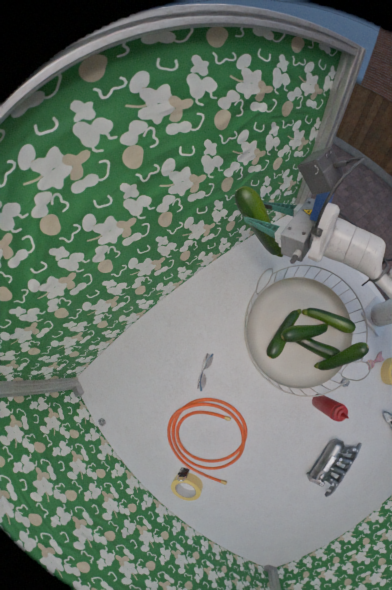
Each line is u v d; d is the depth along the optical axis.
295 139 0.346
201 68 0.099
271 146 0.338
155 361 0.613
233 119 0.224
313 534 0.437
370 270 0.245
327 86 0.183
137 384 0.595
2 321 0.169
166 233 0.406
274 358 0.575
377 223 1.602
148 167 0.229
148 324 0.639
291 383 0.585
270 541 0.436
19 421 0.222
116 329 0.580
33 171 0.085
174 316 0.646
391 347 0.624
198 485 0.483
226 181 0.378
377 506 0.452
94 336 0.503
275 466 0.538
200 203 0.394
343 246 0.250
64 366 0.466
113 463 0.475
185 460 0.540
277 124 0.276
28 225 0.135
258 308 0.644
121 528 0.245
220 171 0.338
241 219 0.566
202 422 0.573
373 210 1.642
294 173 0.492
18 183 0.076
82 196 0.185
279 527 0.461
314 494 0.502
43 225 0.160
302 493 0.506
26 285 0.194
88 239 0.258
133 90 0.090
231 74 0.126
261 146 0.325
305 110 0.254
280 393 0.595
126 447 0.539
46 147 0.076
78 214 0.203
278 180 0.485
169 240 0.435
